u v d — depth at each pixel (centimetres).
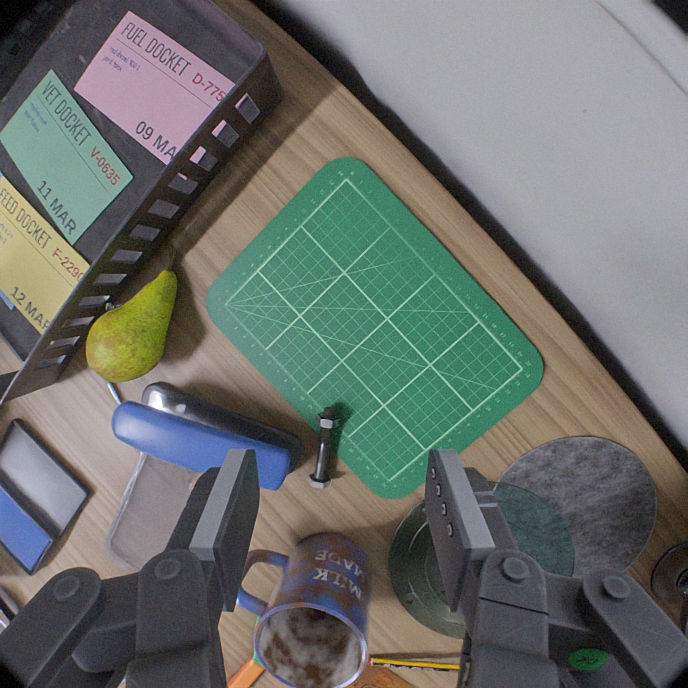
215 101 30.7
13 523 37.8
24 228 34.0
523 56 14.6
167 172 26.1
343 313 31.9
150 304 31.0
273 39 30.0
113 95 31.6
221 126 30.9
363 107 30.0
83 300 34.4
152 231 32.8
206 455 29.3
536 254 30.5
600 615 6.4
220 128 30.9
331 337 32.3
